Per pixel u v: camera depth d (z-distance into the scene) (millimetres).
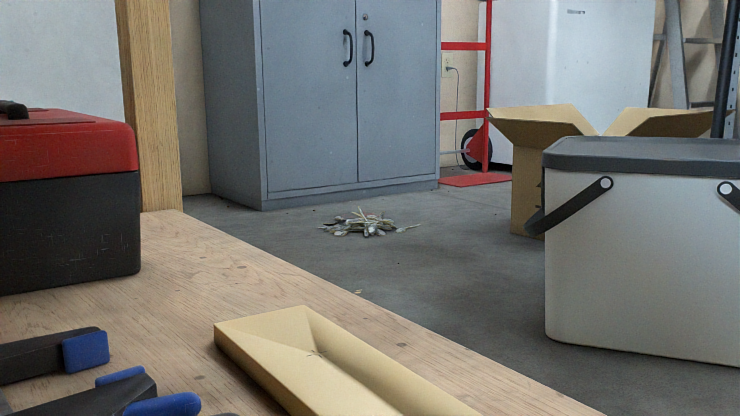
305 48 2384
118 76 2512
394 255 1819
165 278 802
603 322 1192
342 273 1662
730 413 983
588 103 3124
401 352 586
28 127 733
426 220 2236
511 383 527
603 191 1132
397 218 2270
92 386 530
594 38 3076
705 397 1030
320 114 2458
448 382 530
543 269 1681
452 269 1687
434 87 2732
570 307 1208
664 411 988
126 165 786
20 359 534
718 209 1082
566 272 1196
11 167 721
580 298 1198
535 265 1716
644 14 3245
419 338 616
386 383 486
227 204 2534
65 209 758
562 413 481
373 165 2625
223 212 2392
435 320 1346
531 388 519
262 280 790
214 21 2528
